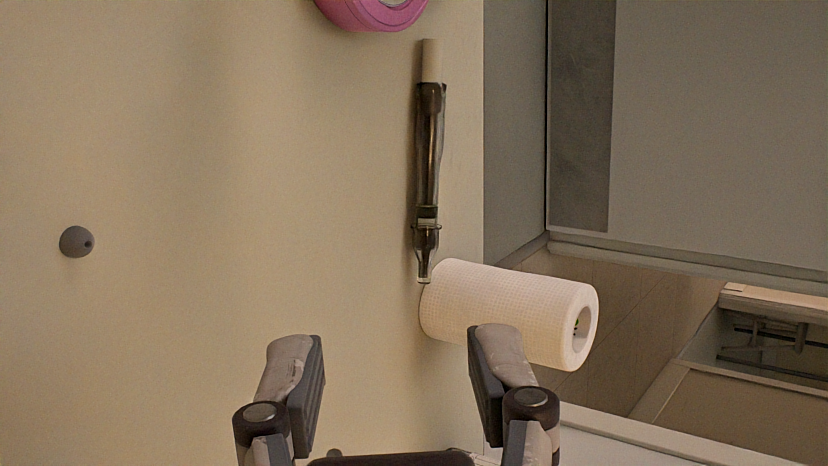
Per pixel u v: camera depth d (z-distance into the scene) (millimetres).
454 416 456
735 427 3579
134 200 249
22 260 221
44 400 234
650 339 3806
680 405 3770
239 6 274
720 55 2088
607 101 2284
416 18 330
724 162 2169
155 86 250
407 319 397
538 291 378
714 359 5210
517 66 2204
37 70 217
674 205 2280
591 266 2956
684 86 2161
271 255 306
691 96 2160
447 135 403
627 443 1393
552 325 367
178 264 268
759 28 2020
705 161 2195
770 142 2092
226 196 282
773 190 2126
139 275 255
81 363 242
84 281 239
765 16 2004
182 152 262
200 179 271
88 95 231
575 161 2394
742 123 2113
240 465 175
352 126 336
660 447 1361
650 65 2190
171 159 259
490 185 2177
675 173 2249
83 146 232
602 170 2358
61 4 219
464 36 402
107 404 253
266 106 292
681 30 2119
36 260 225
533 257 2495
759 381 3940
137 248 253
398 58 357
